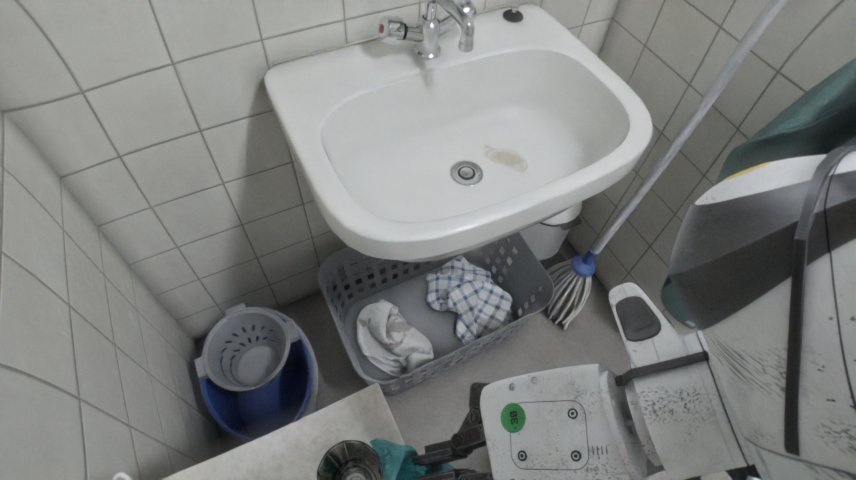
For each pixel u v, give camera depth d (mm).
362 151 887
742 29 869
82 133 760
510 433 343
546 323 1504
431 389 1369
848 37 739
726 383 207
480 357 1430
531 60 926
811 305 165
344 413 501
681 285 212
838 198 158
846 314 160
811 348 166
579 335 1487
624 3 1114
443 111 935
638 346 306
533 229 1468
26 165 680
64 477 504
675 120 1105
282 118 764
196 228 1061
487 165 922
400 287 1547
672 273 217
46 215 690
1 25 604
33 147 725
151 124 816
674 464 273
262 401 1322
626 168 766
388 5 859
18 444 462
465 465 1258
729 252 181
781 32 808
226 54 786
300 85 811
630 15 1112
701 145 1061
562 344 1467
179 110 823
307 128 753
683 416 268
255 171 1014
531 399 343
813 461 175
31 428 483
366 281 1454
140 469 684
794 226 164
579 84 911
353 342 1433
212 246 1131
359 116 838
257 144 962
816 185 164
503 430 347
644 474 307
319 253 1362
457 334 1445
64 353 597
